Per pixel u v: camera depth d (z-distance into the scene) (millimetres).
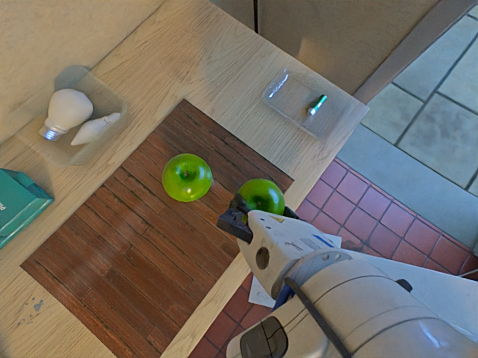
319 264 172
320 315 121
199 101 417
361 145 1321
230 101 418
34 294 343
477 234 1218
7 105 367
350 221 1223
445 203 1252
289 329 131
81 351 328
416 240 1206
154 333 331
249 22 786
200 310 341
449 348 100
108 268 349
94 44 409
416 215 1238
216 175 384
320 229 1211
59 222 366
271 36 877
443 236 1216
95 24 391
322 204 1241
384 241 1202
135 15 436
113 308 337
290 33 808
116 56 435
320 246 202
